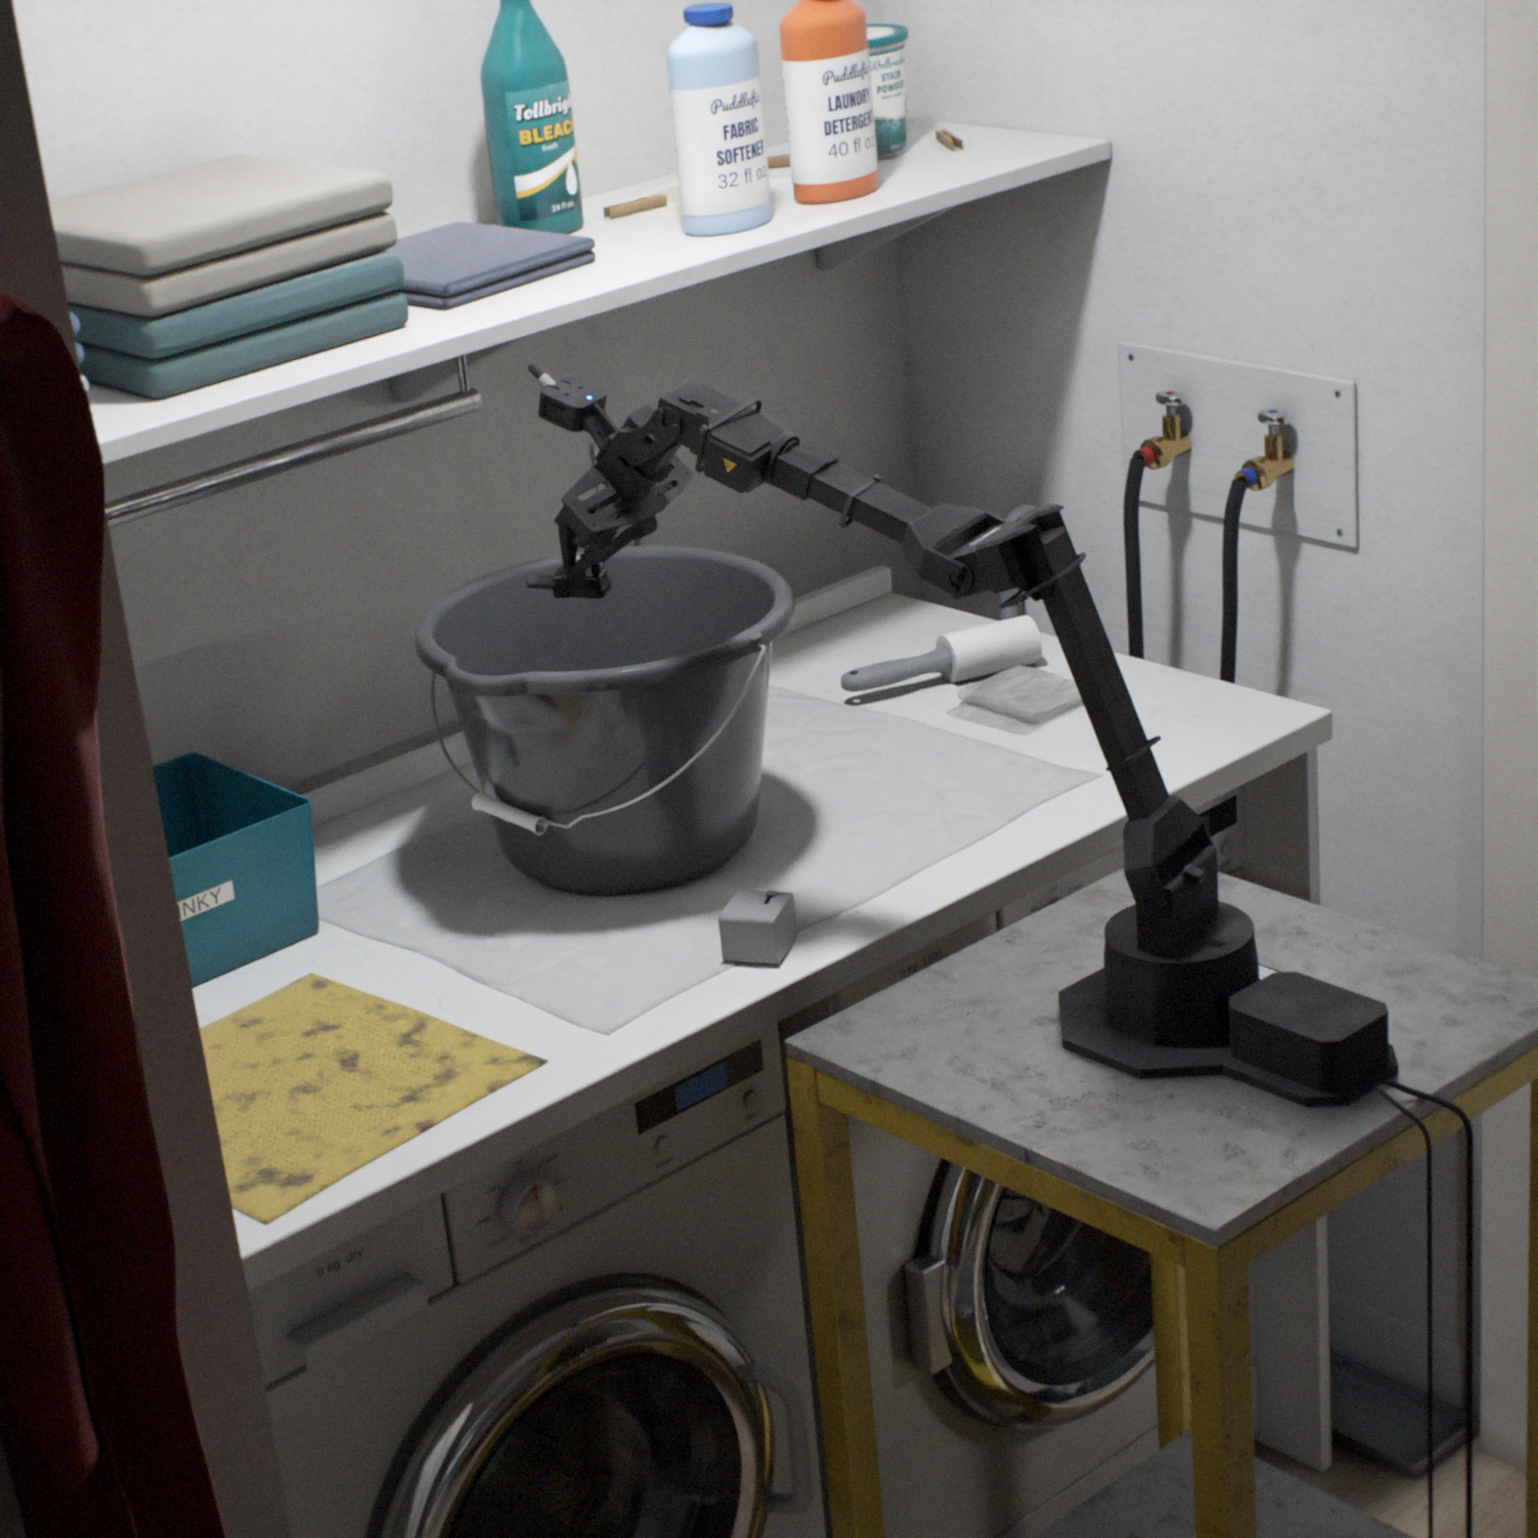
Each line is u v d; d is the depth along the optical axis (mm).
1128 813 2466
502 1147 2409
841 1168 2601
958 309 3503
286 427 3022
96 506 1668
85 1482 1816
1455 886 3233
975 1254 2948
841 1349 2658
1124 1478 2898
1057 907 2754
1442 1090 2394
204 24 2854
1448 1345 3459
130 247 2551
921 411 3606
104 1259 1827
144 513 2574
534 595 2917
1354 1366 3555
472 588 2871
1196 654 3403
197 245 2580
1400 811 3256
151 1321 1846
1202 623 3381
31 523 1652
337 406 3058
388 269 2721
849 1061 2520
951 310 3512
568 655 2941
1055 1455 3196
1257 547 3283
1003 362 3477
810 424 3513
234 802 2820
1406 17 2919
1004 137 3305
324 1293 2453
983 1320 2983
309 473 3054
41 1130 1803
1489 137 2836
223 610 3022
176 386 2598
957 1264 2943
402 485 3136
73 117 2785
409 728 3217
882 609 3428
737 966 2628
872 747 3054
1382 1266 3504
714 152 2953
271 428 3011
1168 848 2458
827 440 3538
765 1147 2777
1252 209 3136
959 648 3173
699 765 2719
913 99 3446
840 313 3505
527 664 2922
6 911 1662
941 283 3510
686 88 2931
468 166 3099
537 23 2979
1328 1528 2802
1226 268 3187
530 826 2726
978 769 2977
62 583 1678
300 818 2711
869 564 3634
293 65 2931
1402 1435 3450
